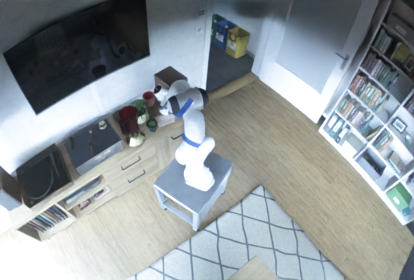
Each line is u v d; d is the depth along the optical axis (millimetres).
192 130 1229
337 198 2282
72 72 1326
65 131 1686
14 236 1728
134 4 1273
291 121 2836
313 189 2335
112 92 1779
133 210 2099
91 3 1120
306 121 2859
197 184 1665
